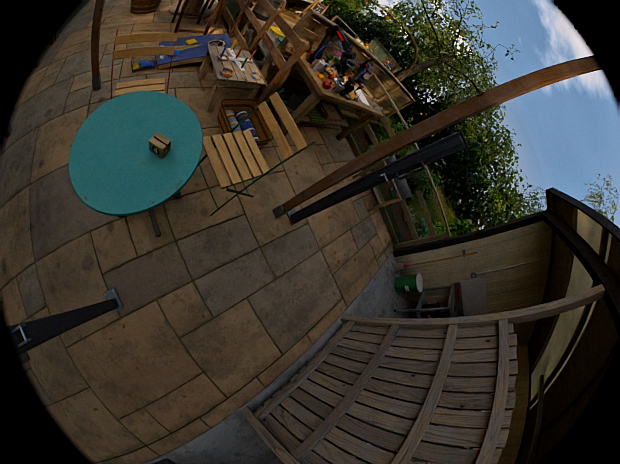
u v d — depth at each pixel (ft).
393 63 11.010
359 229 8.094
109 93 2.245
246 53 4.352
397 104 12.067
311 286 5.656
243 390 3.354
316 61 4.617
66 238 1.531
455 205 20.860
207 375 2.995
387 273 8.860
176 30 3.262
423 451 1.127
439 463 0.785
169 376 2.413
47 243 1.075
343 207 7.709
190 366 2.826
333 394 3.149
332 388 3.341
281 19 3.320
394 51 14.935
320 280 5.954
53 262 1.159
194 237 3.774
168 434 1.617
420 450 1.171
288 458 1.621
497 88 1.263
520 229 4.867
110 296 2.088
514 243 5.185
